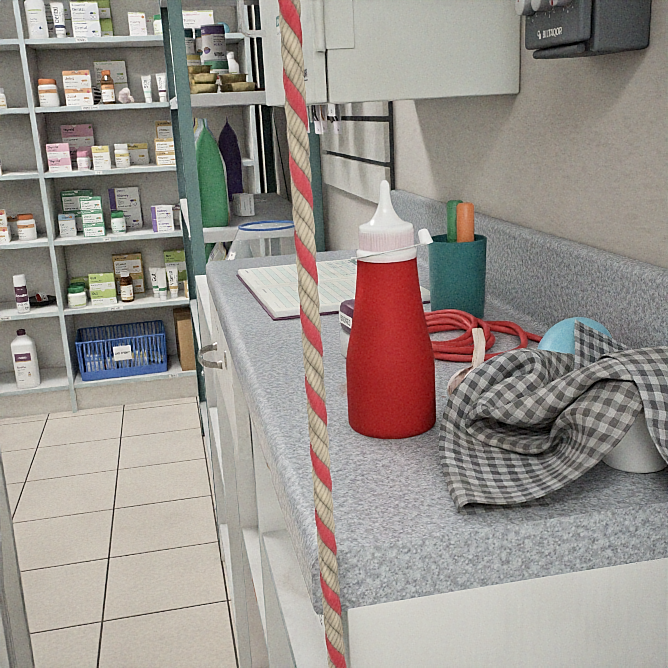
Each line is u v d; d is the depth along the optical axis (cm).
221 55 263.2
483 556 50.5
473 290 94.6
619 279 75.3
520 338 86.9
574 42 71.8
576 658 53.9
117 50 340.9
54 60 337.1
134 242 361.0
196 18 319.3
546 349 71.0
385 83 92.9
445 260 93.8
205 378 211.4
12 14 330.2
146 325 371.0
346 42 90.8
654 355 55.7
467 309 95.0
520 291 96.7
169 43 278.5
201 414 303.8
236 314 105.6
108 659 187.5
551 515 51.3
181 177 289.8
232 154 270.9
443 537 49.6
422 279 120.6
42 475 285.5
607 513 51.6
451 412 62.3
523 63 95.1
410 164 141.0
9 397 340.3
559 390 56.6
